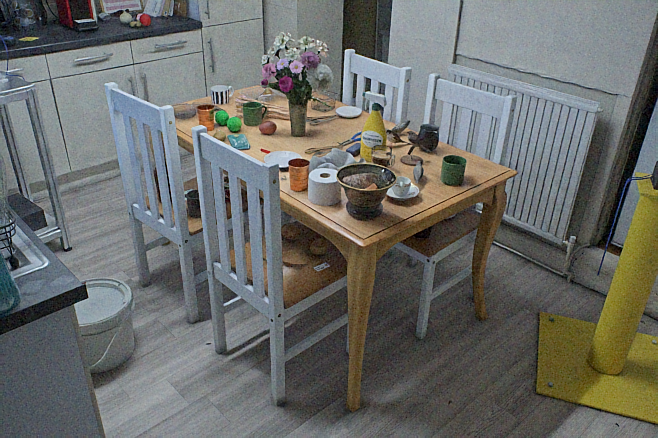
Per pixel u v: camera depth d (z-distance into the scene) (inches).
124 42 137.42
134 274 115.83
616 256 110.56
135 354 96.81
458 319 106.17
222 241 83.76
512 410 88.40
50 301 52.27
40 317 52.21
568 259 112.78
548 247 118.99
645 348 99.90
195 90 155.28
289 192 83.75
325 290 85.86
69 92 133.23
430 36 122.46
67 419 59.66
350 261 76.72
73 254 121.38
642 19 93.18
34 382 55.37
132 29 139.15
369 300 80.00
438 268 119.82
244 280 83.13
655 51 95.37
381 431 84.50
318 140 100.30
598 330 93.23
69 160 139.30
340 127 105.66
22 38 129.10
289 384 91.82
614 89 99.63
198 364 95.13
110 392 89.74
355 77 191.26
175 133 86.42
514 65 111.61
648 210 80.57
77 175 145.01
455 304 109.87
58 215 117.56
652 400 90.01
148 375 92.87
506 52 111.94
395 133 97.29
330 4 158.54
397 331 103.01
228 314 105.98
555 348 99.33
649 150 101.92
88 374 60.34
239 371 93.98
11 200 120.05
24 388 54.89
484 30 113.84
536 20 105.66
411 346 99.81
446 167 85.64
